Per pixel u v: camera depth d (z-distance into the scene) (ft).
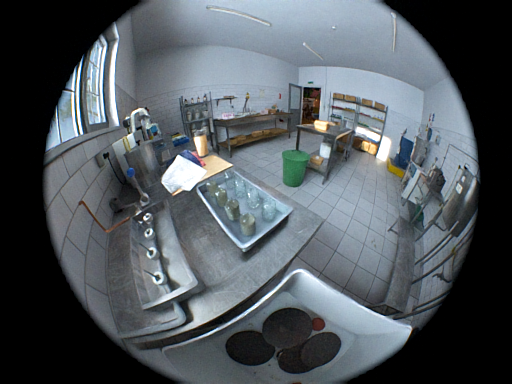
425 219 2.585
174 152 2.975
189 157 2.020
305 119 30.331
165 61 4.072
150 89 4.601
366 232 3.724
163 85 5.120
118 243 0.713
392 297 0.906
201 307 0.506
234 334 0.769
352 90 9.156
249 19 2.739
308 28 3.192
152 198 1.422
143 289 0.421
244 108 10.660
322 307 0.846
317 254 3.410
